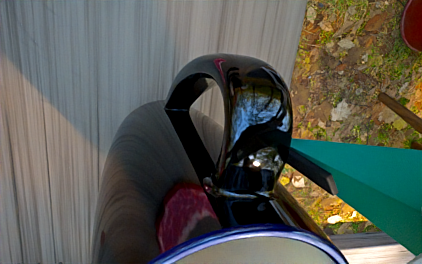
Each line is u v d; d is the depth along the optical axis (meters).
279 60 0.240
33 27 0.195
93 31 0.203
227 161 0.102
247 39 0.228
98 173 0.240
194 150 0.136
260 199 0.109
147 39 0.212
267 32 0.229
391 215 0.078
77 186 0.240
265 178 0.106
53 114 0.217
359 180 0.083
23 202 0.235
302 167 0.109
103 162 0.238
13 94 0.206
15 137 0.217
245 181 0.105
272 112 0.100
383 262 1.487
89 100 0.219
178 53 0.221
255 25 0.226
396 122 1.301
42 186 0.234
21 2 0.188
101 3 0.198
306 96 1.158
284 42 0.235
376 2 1.085
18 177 0.227
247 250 0.185
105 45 0.208
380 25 1.117
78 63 0.208
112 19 0.203
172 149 0.139
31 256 0.254
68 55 0.205
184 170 0.123
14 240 0.245
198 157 0.131
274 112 0.100
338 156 0.097
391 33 1.143
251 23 0.224
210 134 0.155
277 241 0.167
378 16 1.105
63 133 0.223
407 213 0.071
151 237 0.099
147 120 0.180
